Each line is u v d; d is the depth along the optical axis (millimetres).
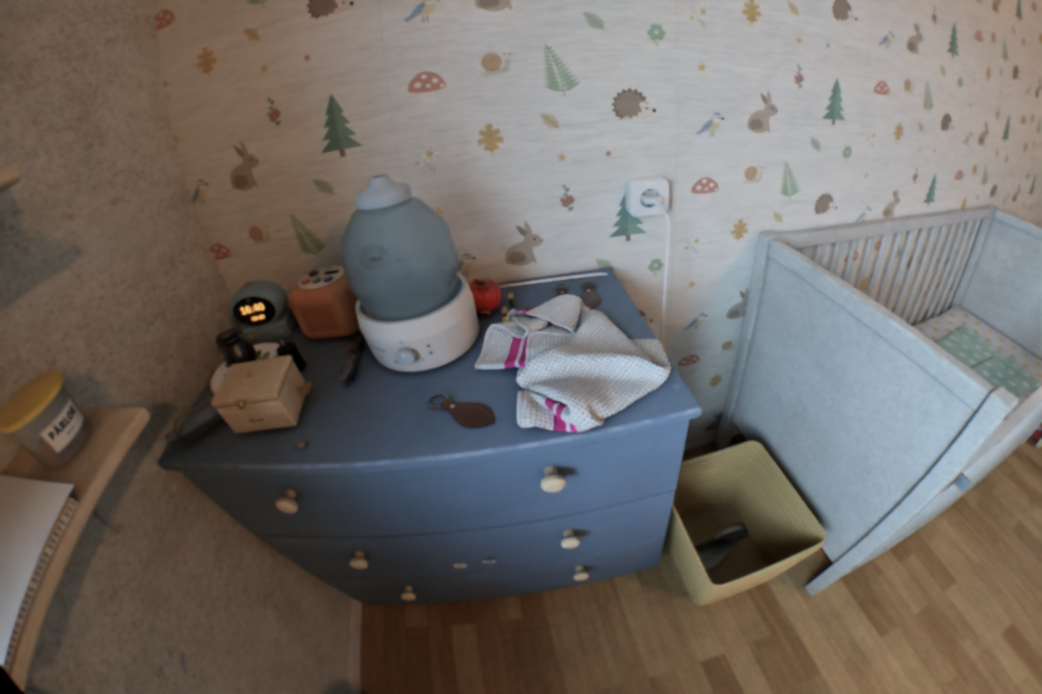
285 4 463
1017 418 524
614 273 884
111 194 341
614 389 498
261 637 350
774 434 949
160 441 367
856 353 653
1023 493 807
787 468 893
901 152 942
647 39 664
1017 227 1044
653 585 843
